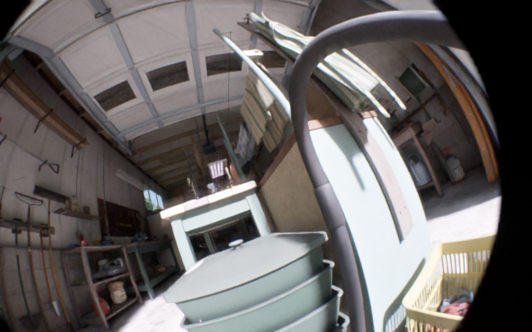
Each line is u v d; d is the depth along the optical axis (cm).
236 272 27.6
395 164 35.1
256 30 58.6
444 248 16.5
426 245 25.0
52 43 39.4
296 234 37.4
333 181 31.6
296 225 55.0
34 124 86.0
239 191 80.4
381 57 101.8
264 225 78.6
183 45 115.3
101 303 91.6
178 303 24.5
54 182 117.9
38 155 94.4
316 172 25.3
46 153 108.2
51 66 54.5
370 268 24.3
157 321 95.7
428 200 76.5
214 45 123.8
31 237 65.8
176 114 195.1
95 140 231.7
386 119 138.5
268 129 78.3
